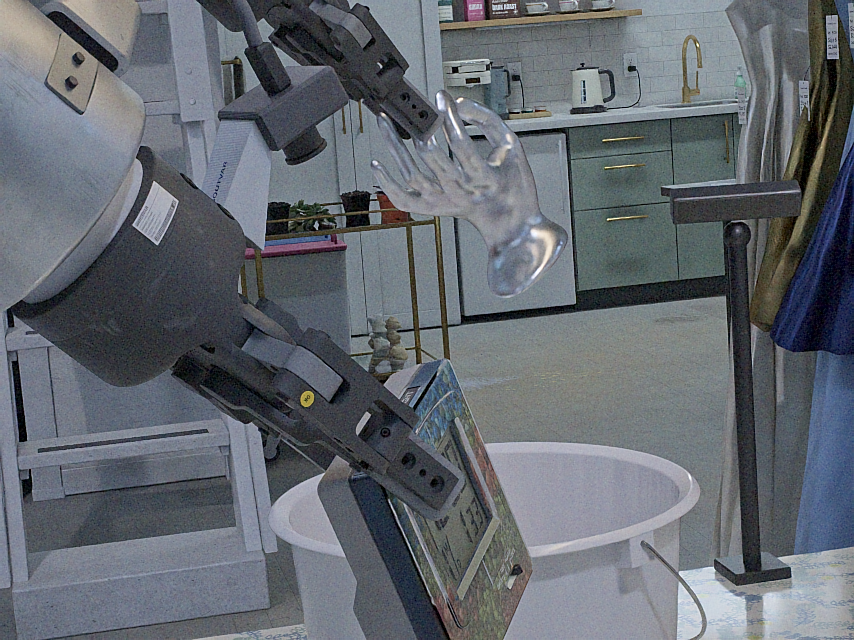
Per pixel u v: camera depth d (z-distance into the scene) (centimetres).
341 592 106.9
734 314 173.3
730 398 368.7
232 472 444.5
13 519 424.8
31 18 56.8
